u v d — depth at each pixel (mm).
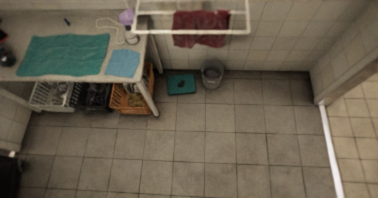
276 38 1994
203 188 2072
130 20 1464
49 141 2333
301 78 2456
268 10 1697
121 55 1646
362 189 1996
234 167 2130
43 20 1833
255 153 2170
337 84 1938
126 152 2244
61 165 2228
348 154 2117
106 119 2395
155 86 2518
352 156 2108
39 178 2190
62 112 2457
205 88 2474
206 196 2044
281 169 2098
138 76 1572
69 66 1630
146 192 2086
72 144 2307
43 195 2125
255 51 2192
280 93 2401
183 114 2369
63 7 1768
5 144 2141
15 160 2097
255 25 1855
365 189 1994
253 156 2160
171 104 2422
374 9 1566
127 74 1577
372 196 1971
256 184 2059
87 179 2161
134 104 2376
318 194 1998
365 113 2263
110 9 1758
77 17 1825
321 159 2113
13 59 1622
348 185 2013
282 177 2070
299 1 1603
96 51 1673
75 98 2510
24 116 2374
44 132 2376
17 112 2284
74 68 1621
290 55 2223
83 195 2105
